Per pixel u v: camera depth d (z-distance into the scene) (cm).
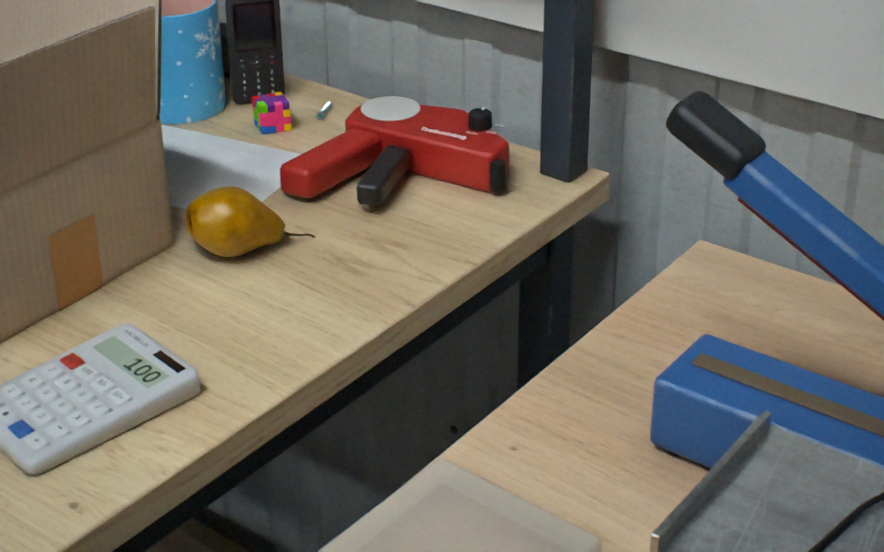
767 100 127.0
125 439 96.2
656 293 121.0
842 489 86.7
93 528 87.9
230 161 136.5
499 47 144.5
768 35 120.4
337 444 186.6
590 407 105.9
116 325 109.6
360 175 133.6
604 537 92.5
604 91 138.2
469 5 140.3
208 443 95.8
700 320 117.0
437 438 173.1
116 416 96.0
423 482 98.0
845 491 86.6
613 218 143.2
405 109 137.2
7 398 98.2
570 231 134.4
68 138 107.5
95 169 111.1
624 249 142.9
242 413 98.9
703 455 97.9
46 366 101.2
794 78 120.3
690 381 97.9
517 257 123.2
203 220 115.9
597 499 96.1
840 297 120.0
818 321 116.6
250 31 145.9
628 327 116.1
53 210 108.4
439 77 151.4
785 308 118.5
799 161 127.1
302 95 151.6
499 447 101.6
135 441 96.0
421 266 117.8
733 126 91.7
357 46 157.5
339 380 105.8
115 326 109.5
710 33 124.0
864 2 113.7
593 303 149.0
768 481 87.6
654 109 134.5
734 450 88.5
